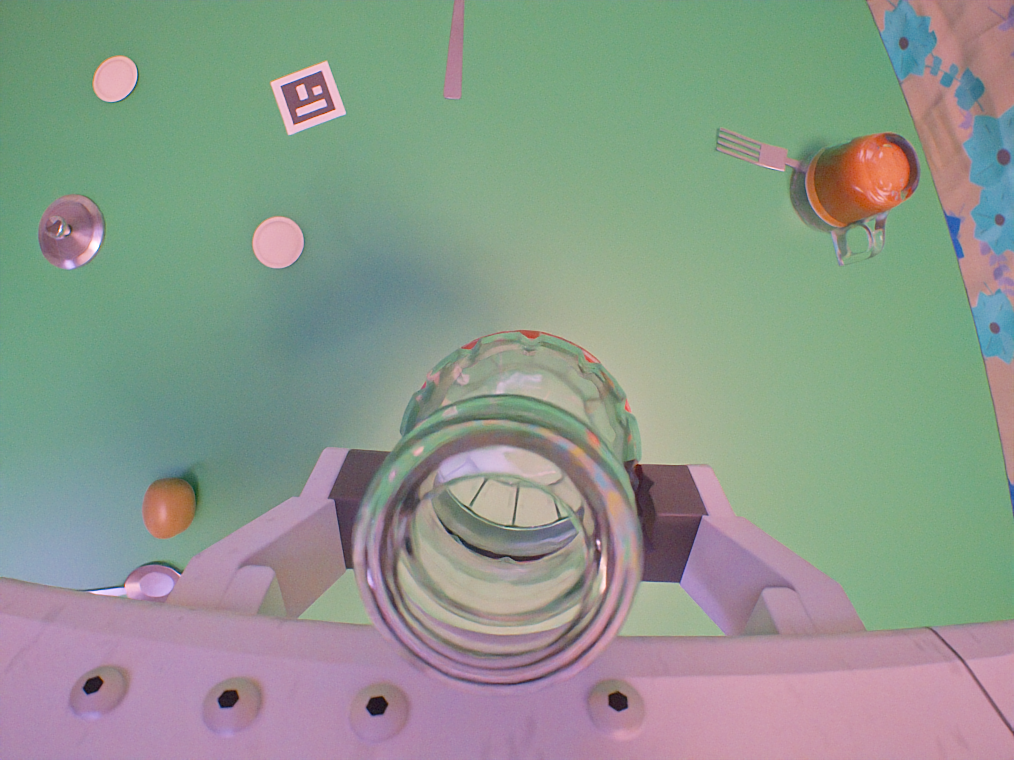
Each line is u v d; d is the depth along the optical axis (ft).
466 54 1.490
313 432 1.494
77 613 0.186
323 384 1.492
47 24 1.382
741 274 1.575
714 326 1.574
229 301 1.463
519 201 1.517
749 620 0.256
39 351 1.421
